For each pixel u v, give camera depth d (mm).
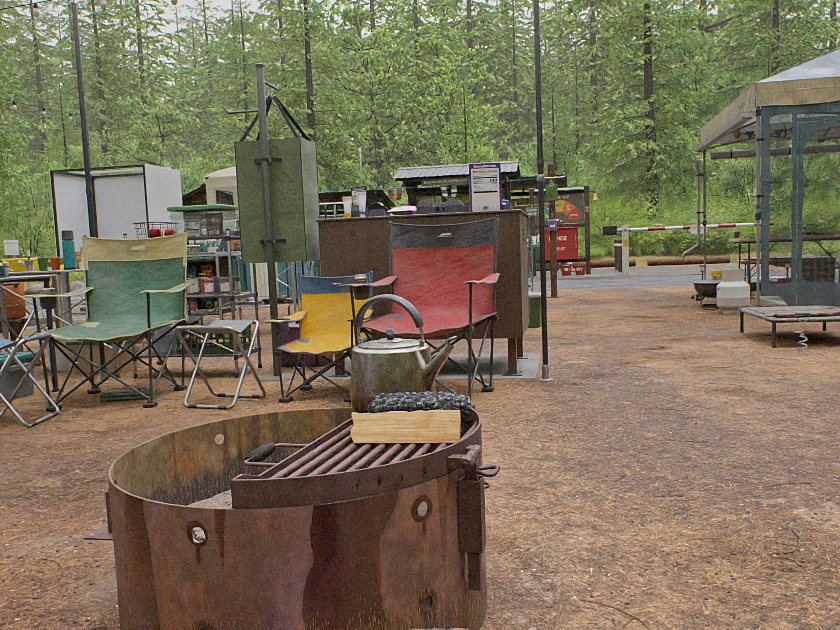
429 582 1380
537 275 17967
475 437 1520
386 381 1748
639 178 24870
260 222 4725
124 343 5063
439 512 1392
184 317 4481
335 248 4567
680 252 21871
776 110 7460
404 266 4241
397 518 1326
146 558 1345
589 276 16412
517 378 4367
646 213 23318
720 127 9132
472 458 1406
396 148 33627
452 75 28970
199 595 1292
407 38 34954
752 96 7583
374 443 1551
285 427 2028
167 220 6732
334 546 1279
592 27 35783
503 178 16800
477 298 4105
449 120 31779
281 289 11161
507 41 36809
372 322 3884
